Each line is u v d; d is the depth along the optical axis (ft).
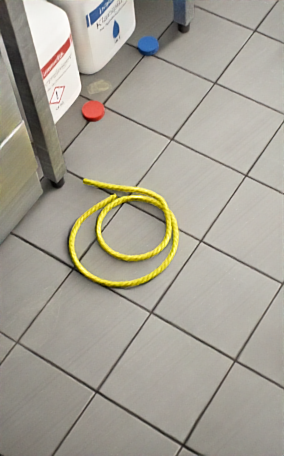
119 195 6.080
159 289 5.659
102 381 5.340
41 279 5.750
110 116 6.472
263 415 5.161
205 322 5.513
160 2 7.094
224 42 6.813
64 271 5.772
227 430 5.124
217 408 5.201
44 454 5.109
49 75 6.013
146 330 5.505
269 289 5.613
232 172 6.131
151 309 5.584
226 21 6.935
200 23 6.940
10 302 5.670
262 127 6.334
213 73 6.645
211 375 5.316
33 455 5.110
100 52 6.558
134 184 6.124
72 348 5.467
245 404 5.204
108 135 6.375
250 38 6.822
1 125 4.942
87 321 5.563
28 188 5.697
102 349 5.452
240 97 6.501
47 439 5.157
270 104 6.447
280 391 5.235
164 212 5.908
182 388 5.281
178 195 6.052
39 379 5.367
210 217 5.938
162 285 5.673
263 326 5.474
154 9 7.054
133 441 5.120
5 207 5.534
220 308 5.560
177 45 6.825
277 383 5.267
